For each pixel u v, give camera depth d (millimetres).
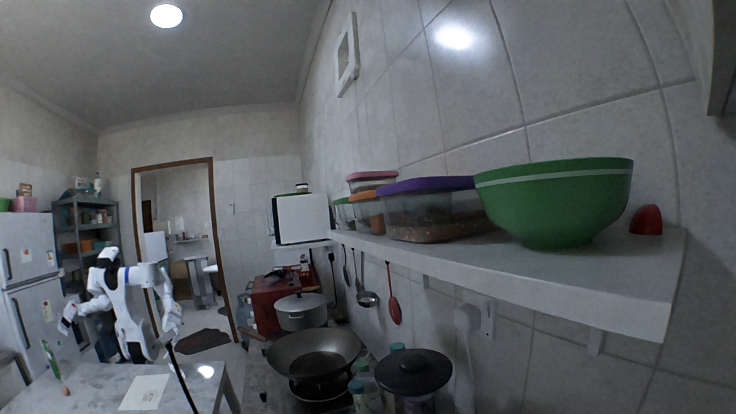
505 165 365
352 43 866
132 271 934
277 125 2771
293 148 2851
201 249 4828
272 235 2518
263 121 2706
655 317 56
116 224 1914
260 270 2705
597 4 162
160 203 4429
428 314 621
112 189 1955
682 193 132
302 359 837
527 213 156
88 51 761
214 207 2500
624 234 166
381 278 896
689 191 124
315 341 914
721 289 86
